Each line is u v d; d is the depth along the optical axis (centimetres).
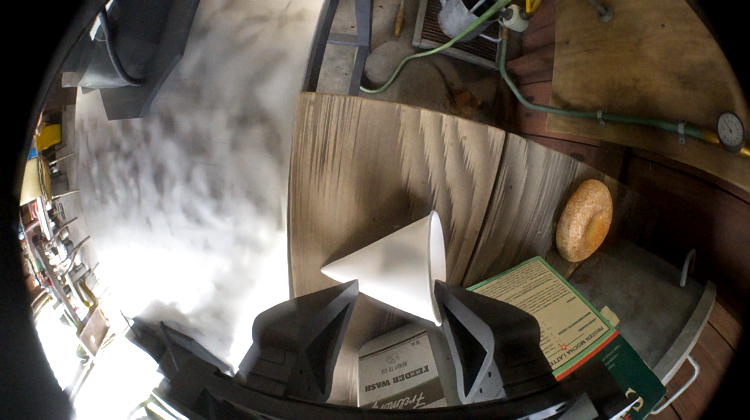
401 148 14.2
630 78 23.8
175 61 11.0
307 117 12.8
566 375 8.2
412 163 14.6
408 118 13.5
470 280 18.9
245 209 17.5
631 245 17.0
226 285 20.3
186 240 17.8
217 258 19.0
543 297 13.9
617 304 13.4
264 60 13.3
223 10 10.6
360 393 14.7
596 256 19.1
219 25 11.1
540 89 68.6
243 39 12.3
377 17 72.0
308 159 13.8
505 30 47.8
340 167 14.2
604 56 29.4
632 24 17.2
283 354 5.9
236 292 20.7
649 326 8.9
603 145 39.6
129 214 15.5
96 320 55.3
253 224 18.1
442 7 68.9
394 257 12.2
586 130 40.2
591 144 47.3
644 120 21.9
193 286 20.0
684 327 5.0
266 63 13.5
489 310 7.7
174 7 8.2
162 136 13.7
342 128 13.3
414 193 15.4
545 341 10.9
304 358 6.4
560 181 16.3
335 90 82.5
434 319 10.9
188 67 12.0
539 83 68.7
